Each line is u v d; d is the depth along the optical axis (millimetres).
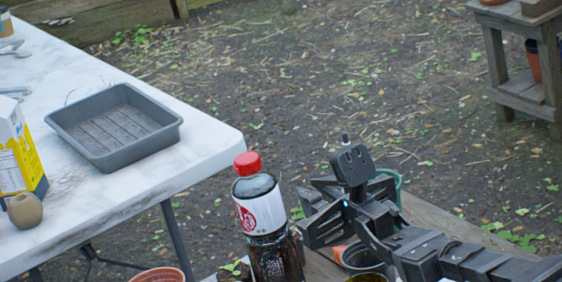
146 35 5675
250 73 4966
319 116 4440
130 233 3975
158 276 1945
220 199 4030
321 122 4381
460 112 4190
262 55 5116
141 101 2933
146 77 5204
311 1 5568
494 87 4018
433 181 3811
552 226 3421
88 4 5642
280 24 5395
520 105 3906
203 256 3734
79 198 2612
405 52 4783
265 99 4698
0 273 2441
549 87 3766
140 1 5669
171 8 5707
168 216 2735
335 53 4938
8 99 2595
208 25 5605
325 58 4921
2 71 3469
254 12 5617
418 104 4332
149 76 5207
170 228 2751
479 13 3876
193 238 3848
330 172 4028
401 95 4434
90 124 2962
